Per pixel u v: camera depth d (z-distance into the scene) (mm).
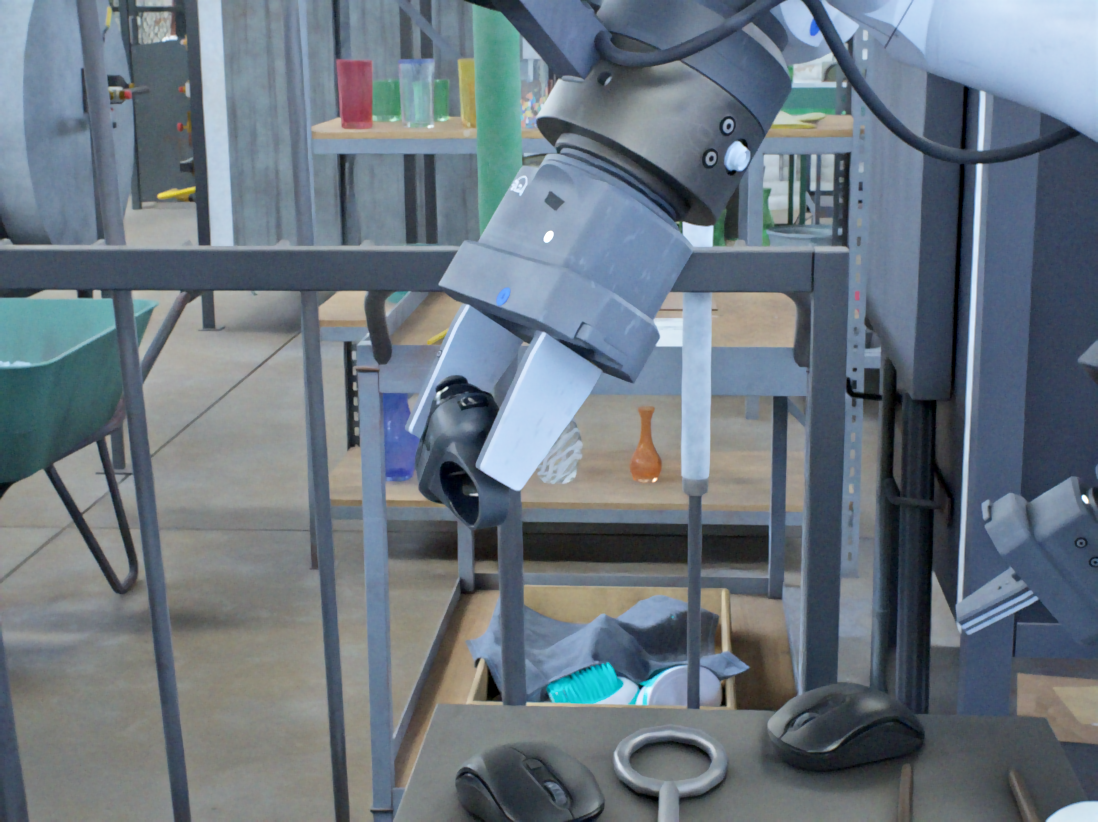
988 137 1875
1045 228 1883
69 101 4884
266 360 6291
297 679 3299
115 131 5273
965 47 690
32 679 3313
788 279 1229
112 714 3145
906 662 2199
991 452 1937
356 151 3730
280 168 6704
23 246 1278
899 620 2203
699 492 1312
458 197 6678
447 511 3895
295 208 1264
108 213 1273
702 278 1234
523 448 714
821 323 1231
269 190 6727
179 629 3570
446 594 3765
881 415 2897
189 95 6950
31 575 3920
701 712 1226
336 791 1418
